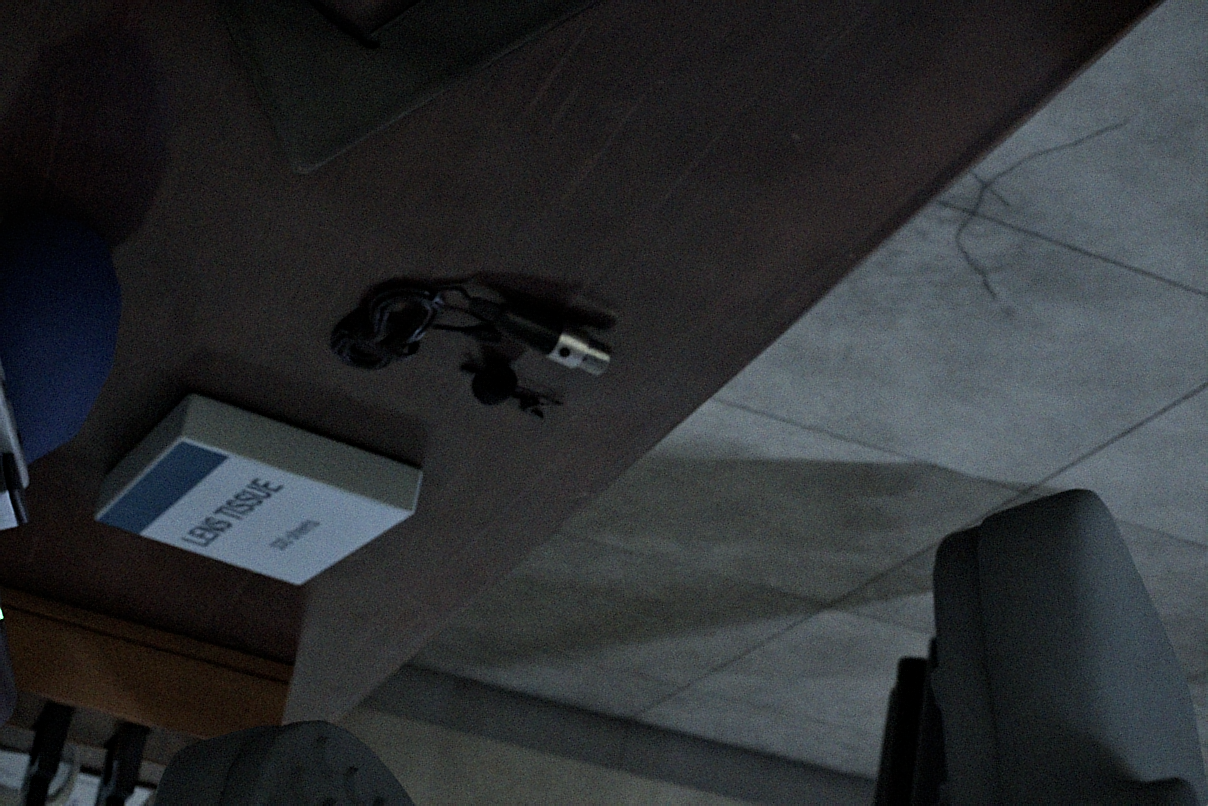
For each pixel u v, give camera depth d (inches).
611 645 145.18
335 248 20.68
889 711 112.80
